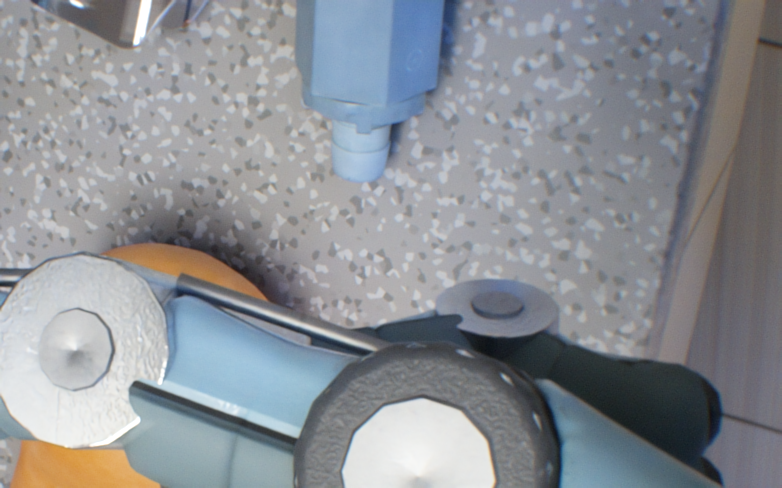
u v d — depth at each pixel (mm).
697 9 329
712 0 327
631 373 175
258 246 404
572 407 133
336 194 389
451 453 129
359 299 397
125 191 417
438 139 370
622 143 349
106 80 406
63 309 145
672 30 334
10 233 439
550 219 365
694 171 364
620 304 364
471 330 184
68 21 372
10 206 436
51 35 409
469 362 129
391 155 378
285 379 140
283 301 407
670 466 129
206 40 389
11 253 442
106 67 405
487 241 375
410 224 382
